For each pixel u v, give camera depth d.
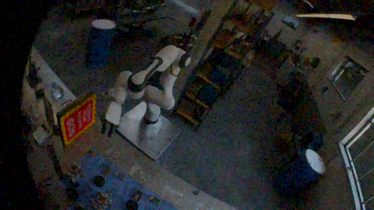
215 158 2.661
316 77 4.995
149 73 0.895
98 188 0.777
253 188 2.575
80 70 2.347
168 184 1.062
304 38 9.000
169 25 5.765
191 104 2.739
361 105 2.516
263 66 7.415
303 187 2.536
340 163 2.336
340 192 1.979
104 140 1.013
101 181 0.812
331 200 2.039
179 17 7.089
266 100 5.051
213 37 2.118
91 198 0.708
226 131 3.237
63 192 0.609
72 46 2.565
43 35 2.164
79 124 0.870
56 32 2.490
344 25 4.636
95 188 0.765
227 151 2.891
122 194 0.844
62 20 2.872
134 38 3.888
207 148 2.727
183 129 2.756
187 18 7.521
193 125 2.930
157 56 0.968
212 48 2.690
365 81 2.661
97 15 2.591
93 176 0.805
